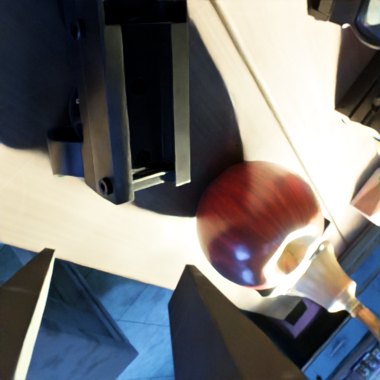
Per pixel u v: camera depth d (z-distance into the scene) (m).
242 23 0.198
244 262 0.224
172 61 0.128
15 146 0.157
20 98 0.148
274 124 0.269
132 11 0.122
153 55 0.129
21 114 0.152
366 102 0.300
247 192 0.224
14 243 0.185
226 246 0.225
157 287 1.965
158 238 0.258
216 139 0.238
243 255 0.222
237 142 0.253
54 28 0.141
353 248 0.970
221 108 0.224
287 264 0.246
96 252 0.226
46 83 0.151
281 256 0.245
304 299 2.467
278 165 0.242
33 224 0.185
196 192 0.256
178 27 0.125
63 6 0.123
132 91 0.129
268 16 0.207
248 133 0.256
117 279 1.705
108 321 0.472
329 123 0.321
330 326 2.755
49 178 0.177
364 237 0.972
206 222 0.235
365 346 2.176
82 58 0.121
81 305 0.465
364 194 0.465
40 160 0.168
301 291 0.488
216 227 0.228
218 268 0.239
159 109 0.137
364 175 0.449
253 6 0.196
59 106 0.160
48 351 0.339
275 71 0.237
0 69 0.138
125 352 0.432
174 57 0.128
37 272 0.054
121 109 0.121
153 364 2.479
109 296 1.740
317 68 0.264
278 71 0.239
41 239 0.194
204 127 0.224
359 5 0.203
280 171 0.234
